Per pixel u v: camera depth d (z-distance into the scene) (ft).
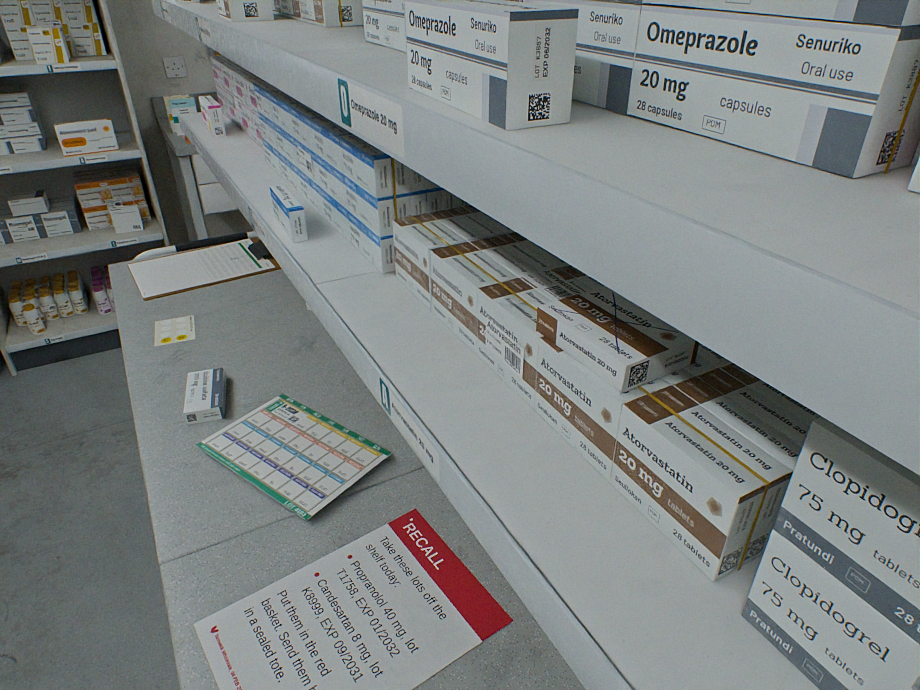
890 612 0.897
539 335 1.581
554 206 0.863
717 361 1.481
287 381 3.696
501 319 1.727
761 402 1.346
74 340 9.338
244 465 3.015
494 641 2.298
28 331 9.225
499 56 1.031
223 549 2.654
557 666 2.218
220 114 4.180
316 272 2.433
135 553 6.380
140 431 3.309
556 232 0.874
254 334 4.153
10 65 7.605
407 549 2.649
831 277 0.548
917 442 0.510
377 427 3.338
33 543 6.487
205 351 3.975
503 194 0.971
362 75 1.558
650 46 1.076
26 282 9.644
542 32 1.015
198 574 2.547
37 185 9.276
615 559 1.280
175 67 9.433
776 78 0.893
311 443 3.150
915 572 0.848
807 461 0.952
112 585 6.056
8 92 8.154
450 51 1.182
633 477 1.374
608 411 1.394
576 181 0.807
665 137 1.033
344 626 2.347
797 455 1.204
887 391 0.521
